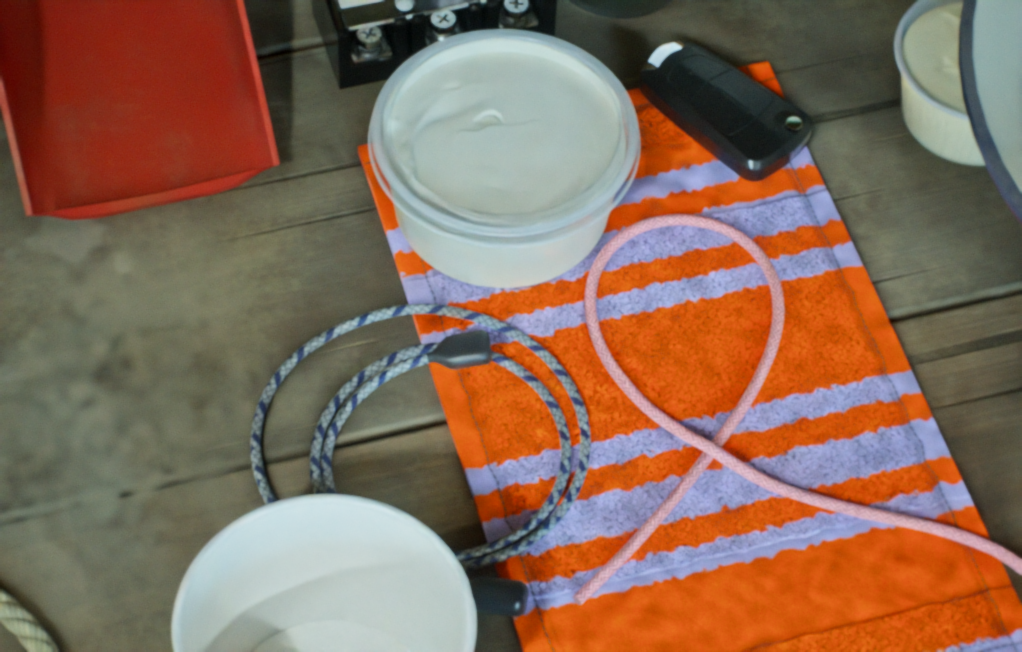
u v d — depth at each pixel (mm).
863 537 994
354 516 920
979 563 989
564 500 994
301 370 1034
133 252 1064
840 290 1058
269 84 1116
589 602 974
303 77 1118
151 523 993
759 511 999
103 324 1043
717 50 1134
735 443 1016
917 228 1082
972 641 970
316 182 1087
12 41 1113
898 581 984
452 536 993
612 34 1137
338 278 1060
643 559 985
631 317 1048
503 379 1029
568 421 1019
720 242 1070
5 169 1086
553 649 963
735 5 1149
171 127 1098
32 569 980
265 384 1030
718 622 971
